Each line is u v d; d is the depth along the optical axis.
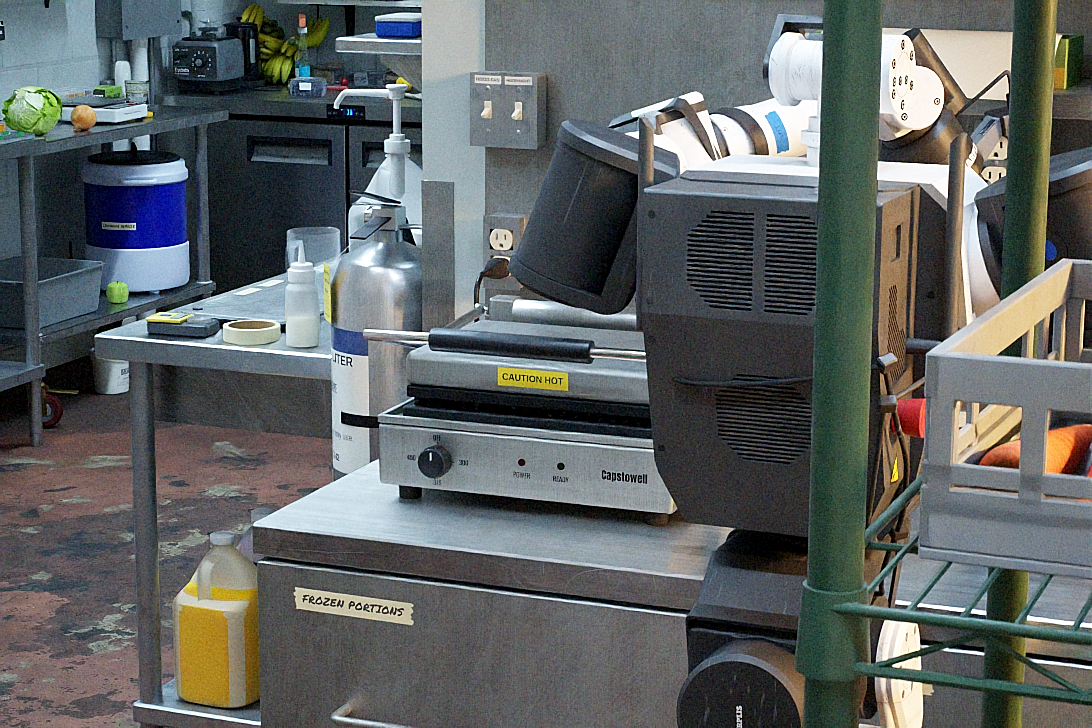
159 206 7.658
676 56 3.201
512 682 2.687
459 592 2.690
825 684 1.059
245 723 3.966
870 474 1.877
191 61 8.342
